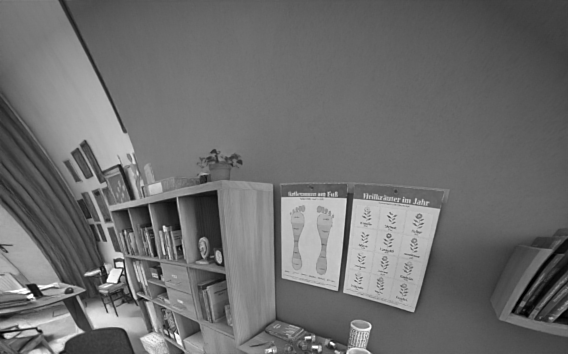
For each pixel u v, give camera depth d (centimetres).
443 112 56.2
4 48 226.3
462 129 55.7
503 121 52.2
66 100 209.7
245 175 105.7
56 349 254.5
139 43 102.3
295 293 128.5
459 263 73.7
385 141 66.4
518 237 59.4
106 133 198.3
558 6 46.7
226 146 101.7
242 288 110.6
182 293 135.8
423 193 67.4
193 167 121.3
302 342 117.9
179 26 87.7
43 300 209.2
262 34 72.0
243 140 95.0
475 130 54.7
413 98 58.1
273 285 130.2
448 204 66.0
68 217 334.1
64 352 247.2
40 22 177.1
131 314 339.3
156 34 95.2
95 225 347.7
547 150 51.0
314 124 75.4
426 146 61.2
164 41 94.2
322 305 122.0
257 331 133.6
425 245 76.6
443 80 54.4
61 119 234.4
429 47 54.0
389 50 57.4
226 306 127.0
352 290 105.2
